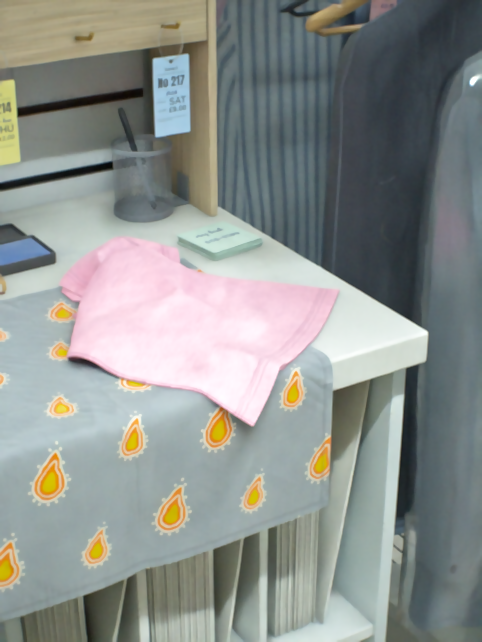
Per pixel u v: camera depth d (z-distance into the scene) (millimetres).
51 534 1098
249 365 1172
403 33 1381
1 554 1076
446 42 1414
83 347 1191
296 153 1839
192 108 1558
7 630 1167
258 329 1256
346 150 1428
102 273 1296
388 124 1406
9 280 1396
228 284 1373
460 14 1412
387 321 1296
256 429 1186
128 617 1330
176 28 1406
